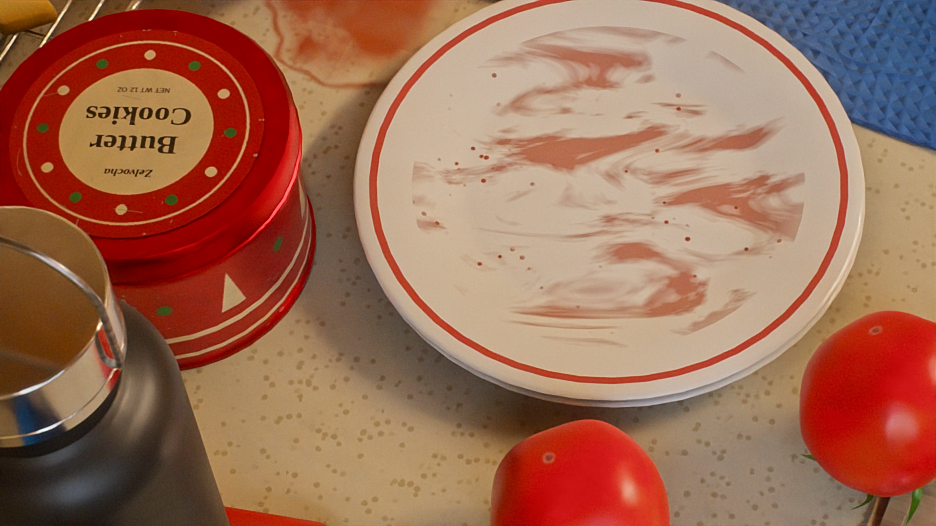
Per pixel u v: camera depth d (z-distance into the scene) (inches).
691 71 33.34
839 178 31.86
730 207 32.12
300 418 31.01
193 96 30.51
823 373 28.47
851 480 28.56
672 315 31.08
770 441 30.48
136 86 30.65
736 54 33.22
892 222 32.37
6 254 20.88
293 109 30.37
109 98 30.56
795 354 31.22
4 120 30.40
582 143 32.85
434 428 30.83
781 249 31.38
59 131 30.28
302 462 30.62
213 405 31.18
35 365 20.19
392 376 31.32
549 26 33.67
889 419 27.78
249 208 29.43
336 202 32.99
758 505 29.95
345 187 33.14
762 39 33.29
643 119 33.05
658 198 32.26
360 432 30.85
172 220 29.39
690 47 33.40
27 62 30.93
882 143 33.15
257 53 30.83
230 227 29.31
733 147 32.69
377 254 31.44
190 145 30.05
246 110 30.33
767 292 30.91
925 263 31.96
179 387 22.38
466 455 30.58
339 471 30.52
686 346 30.48
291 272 31.61
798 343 31.32
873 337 28.37
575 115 33.14
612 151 32.75
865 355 28.23
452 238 31.90
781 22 34.38
